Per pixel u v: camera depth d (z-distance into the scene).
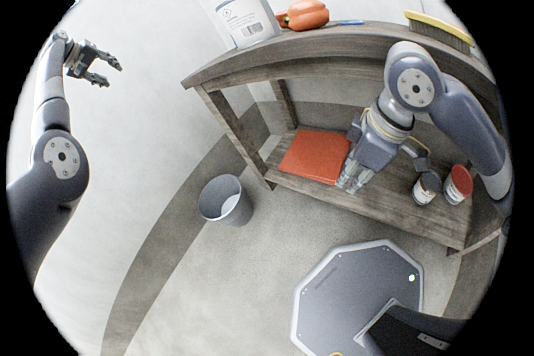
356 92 0.610
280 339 0.475
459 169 0.297
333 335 0.278
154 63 0.512
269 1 0.400
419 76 0.063
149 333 0.607
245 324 0.576
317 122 0.945
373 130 0.157
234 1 0.189
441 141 0.415
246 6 0.203
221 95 0.537
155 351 0.482
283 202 0.935
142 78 0.502
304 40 0.173
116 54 0.341
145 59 0.468
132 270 0.661
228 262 0.836
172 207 0.839
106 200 0.517
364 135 0.163
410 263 0.299
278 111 1.067
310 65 0.236
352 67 0.191
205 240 0.988
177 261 0.940
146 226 0.723
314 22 0.187
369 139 0.158
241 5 0.199
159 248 0.811
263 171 0.875
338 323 0.300
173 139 0.742
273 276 0.701
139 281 0.701
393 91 0.098
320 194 0.689
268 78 0.316
